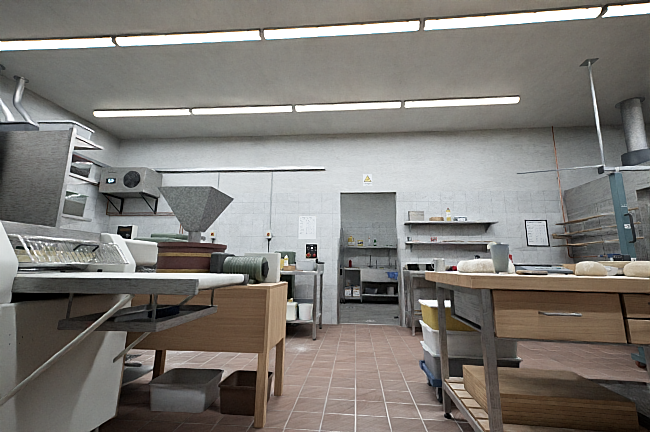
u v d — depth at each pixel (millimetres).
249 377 2161
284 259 4644
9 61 3628
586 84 3898
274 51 3345
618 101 4288
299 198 5226
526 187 4912
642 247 3542
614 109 4499
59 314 1300
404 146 5225
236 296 1880
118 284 1109
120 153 5701
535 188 4897
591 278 1254
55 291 1126
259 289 1875
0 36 3237
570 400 1376
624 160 4198
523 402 1391
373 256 8314
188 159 5553
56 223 2056
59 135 2179
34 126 2322
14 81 4021
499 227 4836
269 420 1820
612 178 3224
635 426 1339
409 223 4841
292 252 4820
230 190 5368
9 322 1119
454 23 2849
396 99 4261
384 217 8482
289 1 2719
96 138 5236
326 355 3141
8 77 3939
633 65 3544
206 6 2789
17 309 1144
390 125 5042
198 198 2113
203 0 2727
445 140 5178
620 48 3276
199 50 3354
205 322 1868
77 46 3237
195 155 5555
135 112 4633
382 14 2843
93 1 2773
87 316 1261
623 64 3526
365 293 7860
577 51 3316
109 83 4004
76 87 4115
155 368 2268
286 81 3880
